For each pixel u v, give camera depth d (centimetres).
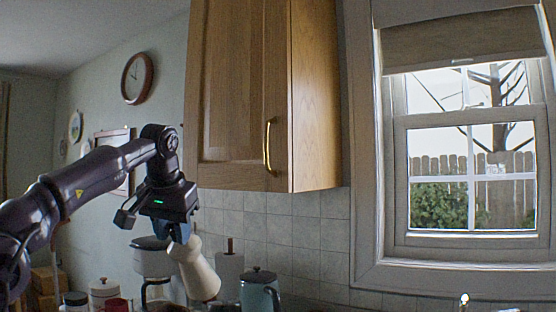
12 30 151.2
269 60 81.9
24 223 26.0
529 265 70.4
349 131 102.5
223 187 87.0
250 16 87.2
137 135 169.2
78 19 151.7
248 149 83.7
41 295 190.0
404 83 104.5
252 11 87.1
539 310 64.4
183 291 108.3
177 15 159.1
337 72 104.2
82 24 158.2
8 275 22.0
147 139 45.7
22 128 228.2
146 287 98.5
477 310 74.3
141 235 161.2
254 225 119.1
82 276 204.9
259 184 80.4
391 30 99.8
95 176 35.5
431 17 90.3
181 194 49.4
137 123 170.1
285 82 78.6
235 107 87.1
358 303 94.1
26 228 26.1
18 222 25.4
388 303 88.9
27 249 25.9
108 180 37.4
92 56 209.3
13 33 155.2
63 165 232.8
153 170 48.3
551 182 72.9
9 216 25.1
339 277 98.7
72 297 84.1
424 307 82.8
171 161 49.6
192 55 99.1
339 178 100.0
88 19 153.3
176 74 153.9
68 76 242.6
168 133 47.6
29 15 138.2
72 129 223.1
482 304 73.8
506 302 70.3
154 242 103.3
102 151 37.6
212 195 132.3
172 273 103.3
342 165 102.5
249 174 82.4
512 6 76.5
